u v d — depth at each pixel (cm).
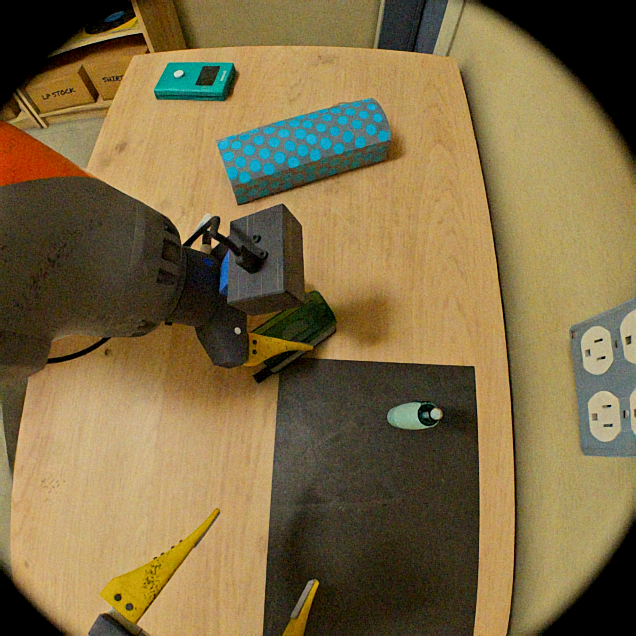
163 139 47.5
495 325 39.2
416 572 32.4
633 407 17.3
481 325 39.2
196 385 38.0
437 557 32.7
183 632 31.2
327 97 49.0
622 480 22.1
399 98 48.8
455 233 42.5
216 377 38.2
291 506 34.4
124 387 38.1
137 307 20.8
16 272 14.7
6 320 15.1
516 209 40.0
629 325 18.1
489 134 46.1
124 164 46.4
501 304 39.9
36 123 156.9
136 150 47.1
